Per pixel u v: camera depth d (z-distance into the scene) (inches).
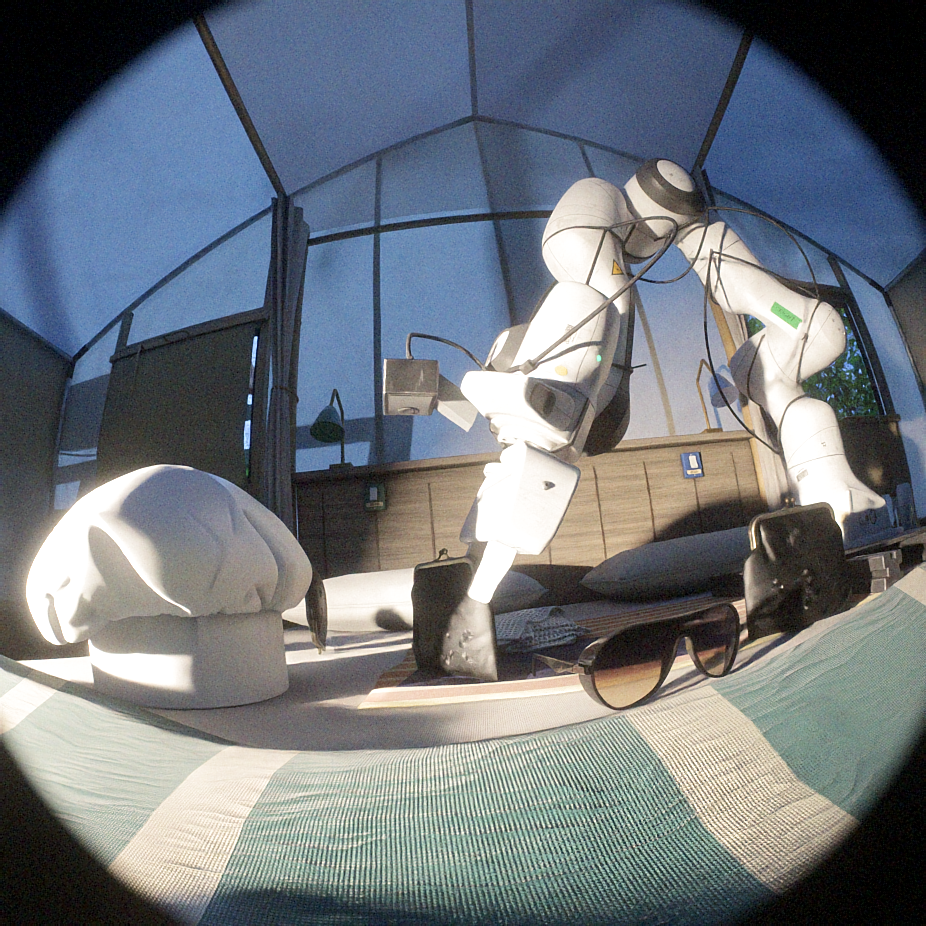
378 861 3.48
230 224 72.38
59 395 66.77
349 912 2.71
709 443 56.39
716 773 3.96
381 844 3.72
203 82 42.26
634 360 63.62
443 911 2.77
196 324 66.90
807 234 67.57
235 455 59.96
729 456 55.74
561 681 13.37
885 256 57.73
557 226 21.93
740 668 10.62
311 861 3.39
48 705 5.96
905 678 4.04
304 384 65.21
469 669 15.12
